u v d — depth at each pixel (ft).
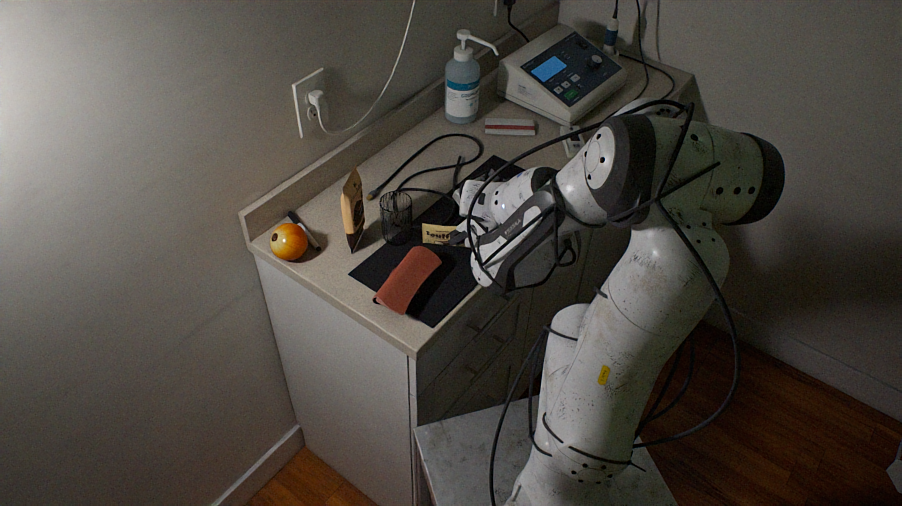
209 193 4.289
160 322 4.451
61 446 4.246
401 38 5.139
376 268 4.535
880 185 5.872
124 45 3.393
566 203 3.005
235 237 4.660
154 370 4.608
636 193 2.310
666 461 6.679
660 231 2.357
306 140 4.796
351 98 4.985
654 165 2.289
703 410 7.090
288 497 6.368
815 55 5.614
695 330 7.832
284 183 4.772
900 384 6.835
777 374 7.420
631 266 2.436
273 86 4.316
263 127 4.407
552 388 2.934
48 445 4.158
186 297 4.540
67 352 3.959
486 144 5.537
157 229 4.084
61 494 4.432
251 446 6.030
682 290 2.321
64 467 4.346
